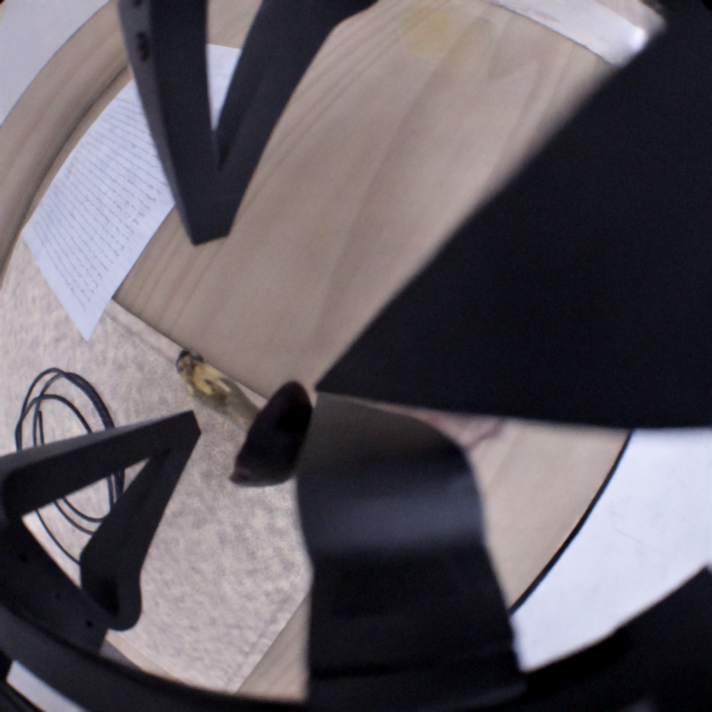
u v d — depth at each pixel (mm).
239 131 54
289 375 197
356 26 199
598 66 172
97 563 61
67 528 216
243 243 202
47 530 217
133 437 79
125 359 207
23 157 193
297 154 200
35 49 111
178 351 202
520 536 178
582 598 218
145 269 211
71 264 219
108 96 232
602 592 215
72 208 227
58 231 227
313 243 197
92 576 59
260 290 200
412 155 191
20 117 155
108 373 209
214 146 53
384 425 52
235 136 55
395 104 193
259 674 195
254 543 193
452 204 188
